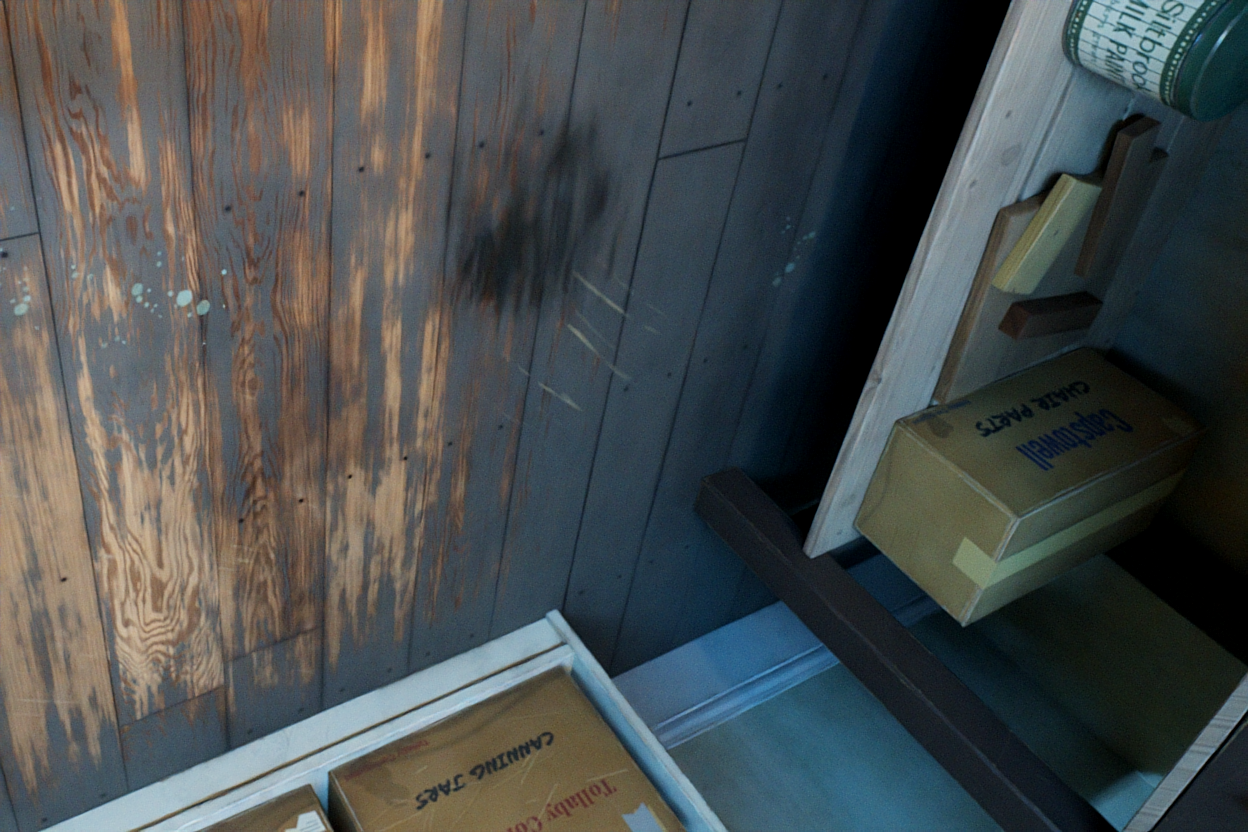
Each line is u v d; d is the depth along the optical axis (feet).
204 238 3.475
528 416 4.773
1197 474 5.652
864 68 4.593
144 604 4.249
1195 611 5.513
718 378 5.333
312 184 3.562
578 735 5.256
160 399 3.740
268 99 3.316
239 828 4.814
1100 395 5.253
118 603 4.177
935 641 6.986
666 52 4.000
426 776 5.048
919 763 6.299
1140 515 5.332
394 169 3.690
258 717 5.017
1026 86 4.047
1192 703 5.973
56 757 4.488
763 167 4.625
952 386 4.930
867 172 5.004
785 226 4.926
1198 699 5.938
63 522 3.829
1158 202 5.095
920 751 6.360
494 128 3.803
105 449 3.743
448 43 3.520
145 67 3.074
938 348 4.829
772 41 4.237
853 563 7.338
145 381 3.668
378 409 4.290
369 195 3.699
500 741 5.207
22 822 4.609
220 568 4.348
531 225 4.147
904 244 5.488
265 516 4.310
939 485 4.870
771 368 5.517
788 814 5.996
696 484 5.780
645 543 5.858
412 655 5.355
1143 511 5.320
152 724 4.673
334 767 5.060
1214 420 5.514
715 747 6.281
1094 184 4.433
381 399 4.267
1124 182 4.521
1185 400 5.614
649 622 6.375
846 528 5.384
